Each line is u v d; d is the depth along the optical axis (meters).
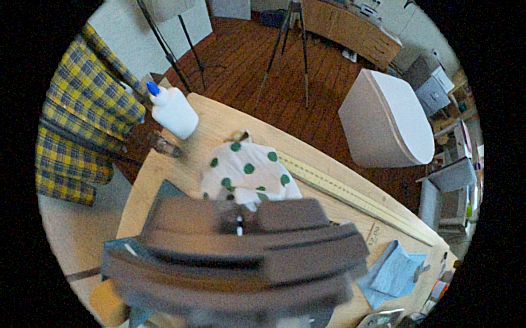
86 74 0.158
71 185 0.226
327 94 1.293
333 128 1.206
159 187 0.233
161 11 0.455
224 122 0.272
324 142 1.176
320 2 0.857
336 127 1.209
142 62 0.895
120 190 0.736
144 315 0.130
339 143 1.174
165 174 0.251
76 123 0.213
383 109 0.610
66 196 0.195
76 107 0.185
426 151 0.500
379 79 0.601
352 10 0.780
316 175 0.244
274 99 1.271
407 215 0.223
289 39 1.523
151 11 0.560
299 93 1.289
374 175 1.107
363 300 0.182
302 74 1.352
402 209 0.228
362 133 0.893
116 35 0.455
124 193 0.750
